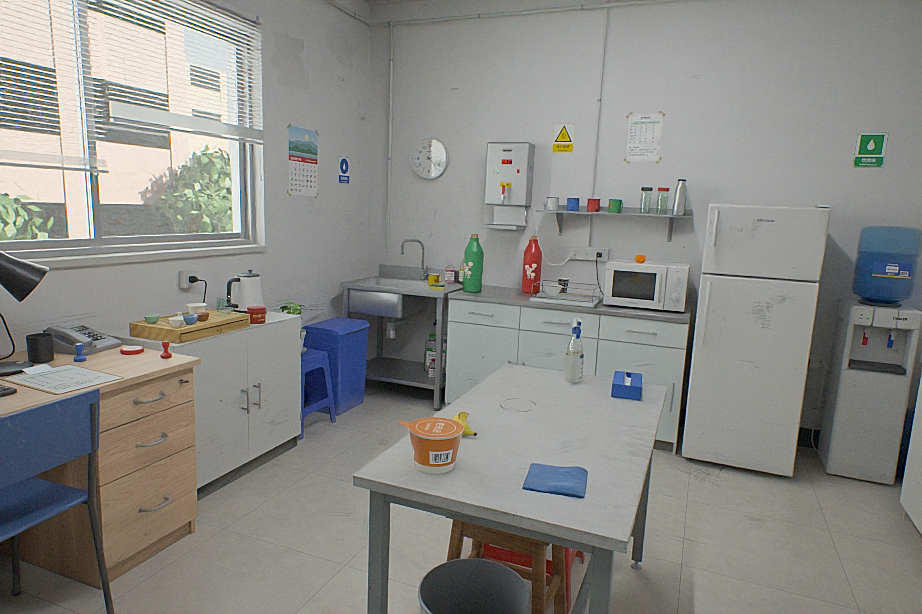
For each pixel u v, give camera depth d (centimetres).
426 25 431.2
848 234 351.5
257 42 340.6
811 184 354.9
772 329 314.7
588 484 146.6
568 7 388.7
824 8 341.1
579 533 126.1
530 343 375.9
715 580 235.3
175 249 317.6
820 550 260.2
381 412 404.0
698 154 375.4
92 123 267.5
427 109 439.8
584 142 400.6
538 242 416.8
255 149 357.1
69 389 196.8
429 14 429.2
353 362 401.4
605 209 398.1
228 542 247.0
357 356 405.1
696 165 376.7
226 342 280.8
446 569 177.5
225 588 218.5
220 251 329.5
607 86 390.2
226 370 282.7
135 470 220.8
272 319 317.0
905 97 332.9
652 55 377.6
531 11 397.9
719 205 316.2
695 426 336.3
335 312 442.0
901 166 337.7
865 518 289.9
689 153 377.3
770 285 312.1
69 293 256.7
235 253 340.3
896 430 319.3
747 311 318.0
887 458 322.6
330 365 388.8
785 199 361.0
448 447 147.0
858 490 319.2
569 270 416.5
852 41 338.3
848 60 340.2
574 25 392.8
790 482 324.7
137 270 285.6
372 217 470.0
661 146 382.9
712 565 245.1
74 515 215.4
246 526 259.3
